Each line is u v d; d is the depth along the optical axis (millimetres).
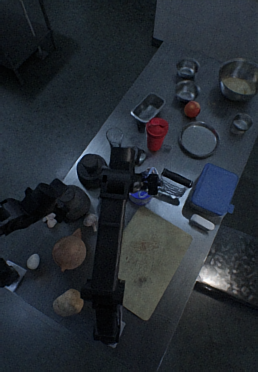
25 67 2426
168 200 985
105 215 482
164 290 849
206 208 881
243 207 1939
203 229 945
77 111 2242
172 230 926
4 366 1515
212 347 1581
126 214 960
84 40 2583
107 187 493
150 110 1144
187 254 909
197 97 1117
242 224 1888
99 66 2451
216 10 1980
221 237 1498
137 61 2487
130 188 504
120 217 481
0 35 2277
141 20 2718
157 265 879
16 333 1584
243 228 1877
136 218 940
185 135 1087
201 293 1701
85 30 2640
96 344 796
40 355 1542
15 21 2352
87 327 813
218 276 1414
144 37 2619
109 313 561
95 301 542
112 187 492
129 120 1122
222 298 1692
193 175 1028
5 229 562
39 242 912
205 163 1050
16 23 2342
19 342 1566
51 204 629
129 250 896
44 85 2346
